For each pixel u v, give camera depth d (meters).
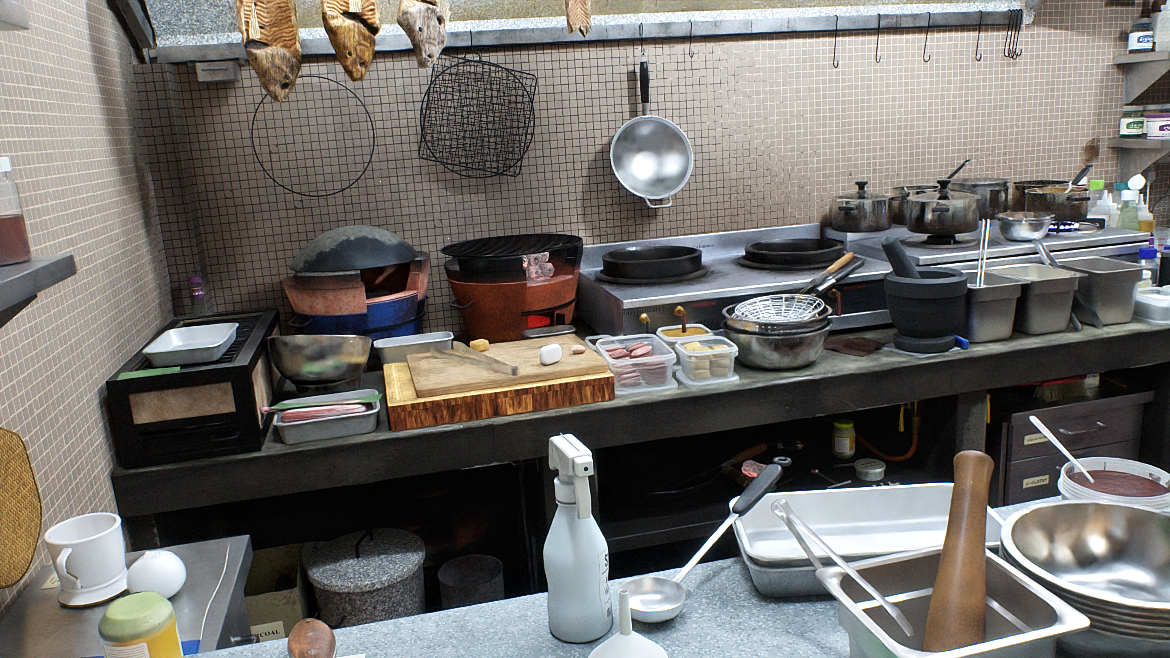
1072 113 3.140
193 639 1.130
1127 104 3.187
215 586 1.264
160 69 2.337
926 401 2.400
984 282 2.448
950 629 0.757
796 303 2.270
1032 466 2.442
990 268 2.480
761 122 2.871
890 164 3.014
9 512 1.247
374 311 2.326
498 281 2.382
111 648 0.794
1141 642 0.740
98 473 1.715
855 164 2.983
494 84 2.647
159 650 0.809
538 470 2.087
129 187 2.164
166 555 1.231
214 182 2.524
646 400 2.030
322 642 0.881
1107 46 3.113
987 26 2.985
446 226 2.708
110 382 1.760
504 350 2.227
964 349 2.263
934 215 2.563
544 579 2.227
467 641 0.916
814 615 0.921
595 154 2.767
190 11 2.367
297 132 2.547
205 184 2.519
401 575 2.073
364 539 2.212
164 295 2.380
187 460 1.830
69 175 1.747
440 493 2.787
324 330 2.344
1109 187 3.247
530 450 1.982
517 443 1.971
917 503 1.079
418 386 1.964
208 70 2.368
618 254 2.721
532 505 2.286
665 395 2.057
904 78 2.956
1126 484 1.019
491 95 2.610
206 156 2.504
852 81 2.914
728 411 2.077
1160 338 2.338
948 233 2.560
